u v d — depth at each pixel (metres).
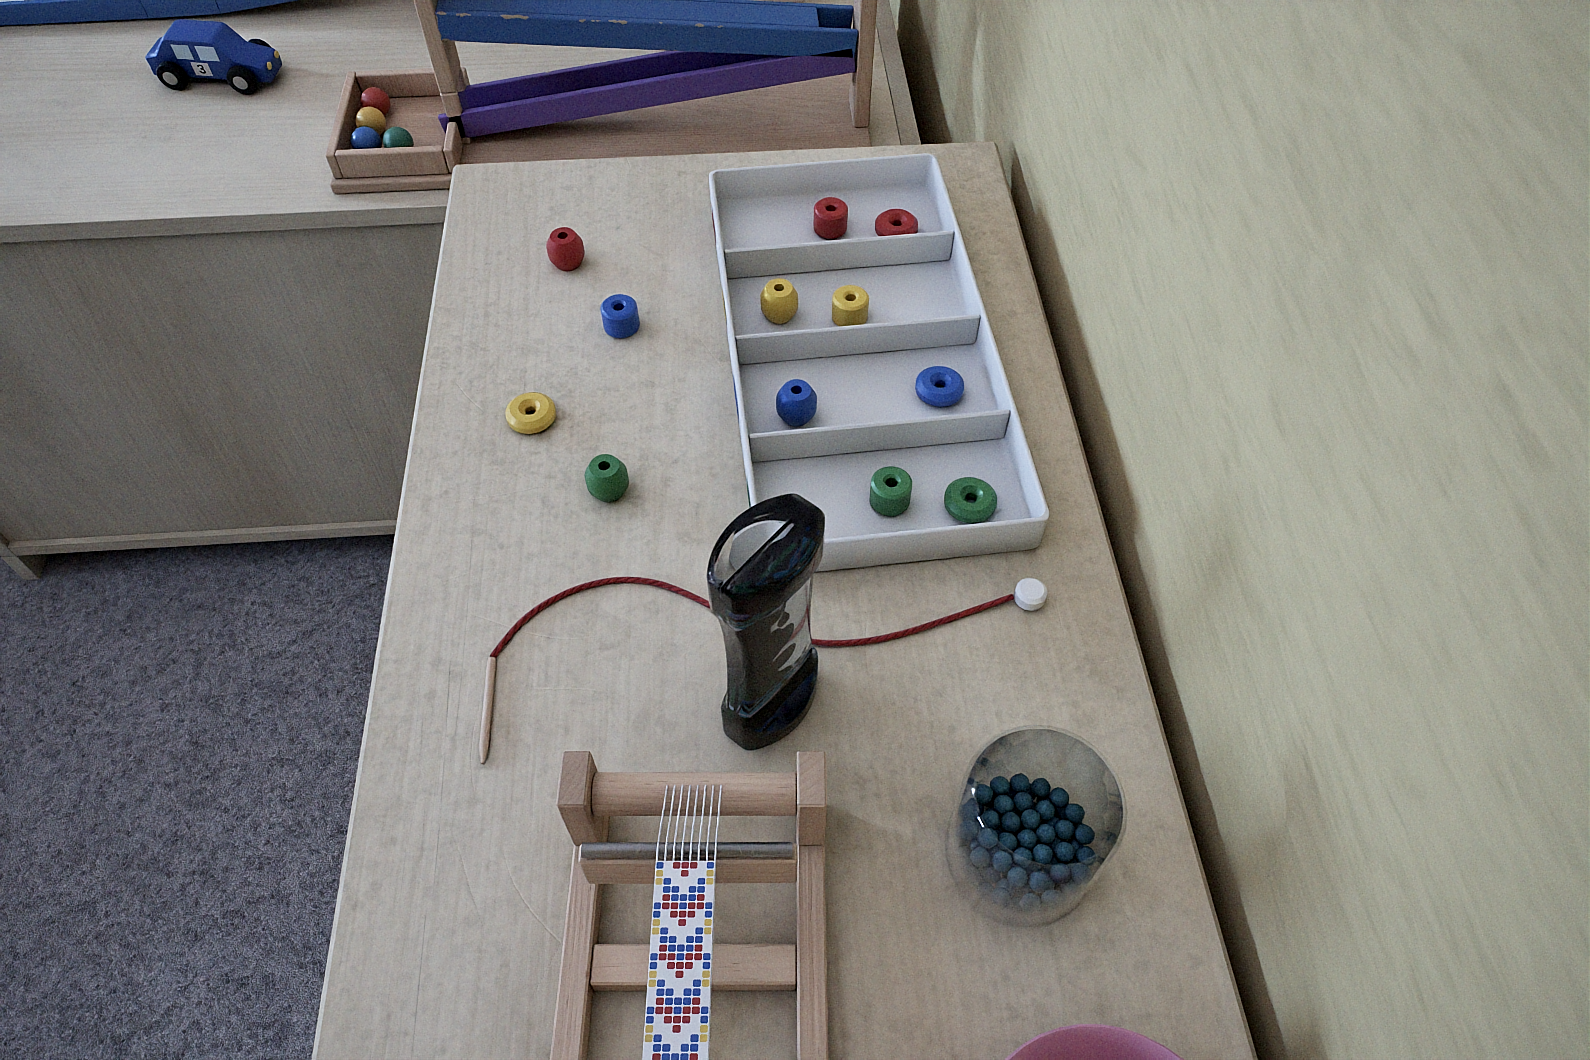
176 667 1.270
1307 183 0.399
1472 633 0.323
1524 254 0.293
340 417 1.157
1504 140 0.298
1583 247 0.272
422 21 0.878
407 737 0.530
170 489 1.231
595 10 0.895
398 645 0.558
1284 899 0.449
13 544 1.283
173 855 1.146
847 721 0.535
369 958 0.472
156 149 0.985
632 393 0.654
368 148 0.945
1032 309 0.695
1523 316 0.294
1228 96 0.457
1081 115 0.645
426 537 0.595
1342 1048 0.410
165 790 1.186
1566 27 0.274
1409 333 0.344
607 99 0.945
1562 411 0.283
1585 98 0.269
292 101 1.026
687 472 0.621
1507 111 0.296
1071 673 0.550
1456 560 0.328
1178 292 0.520
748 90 1.017
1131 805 0.511
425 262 1.000
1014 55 0.782
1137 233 0.567
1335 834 0.406
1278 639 0.441
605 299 0.673
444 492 0.613
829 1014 0.460
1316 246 0.396
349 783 1.191
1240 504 0.468
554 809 0.510
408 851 0.498
